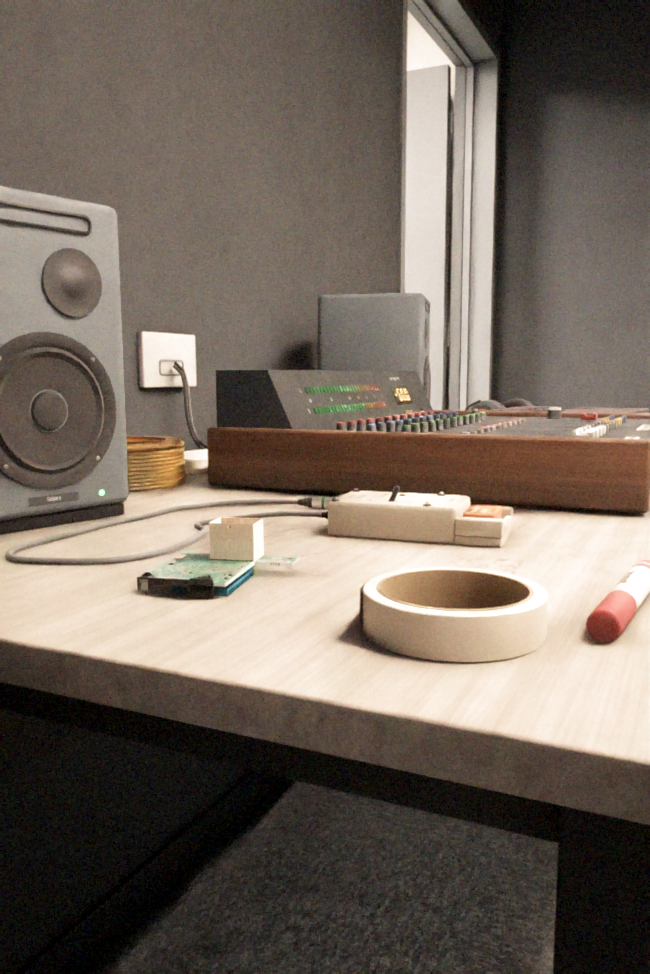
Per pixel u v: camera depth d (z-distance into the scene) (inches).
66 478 28.33
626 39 113.76
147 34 47.82
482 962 47.66
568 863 13.01
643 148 114.72
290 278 65.60
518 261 124.35
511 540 25.82
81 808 46.70
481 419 46.63
